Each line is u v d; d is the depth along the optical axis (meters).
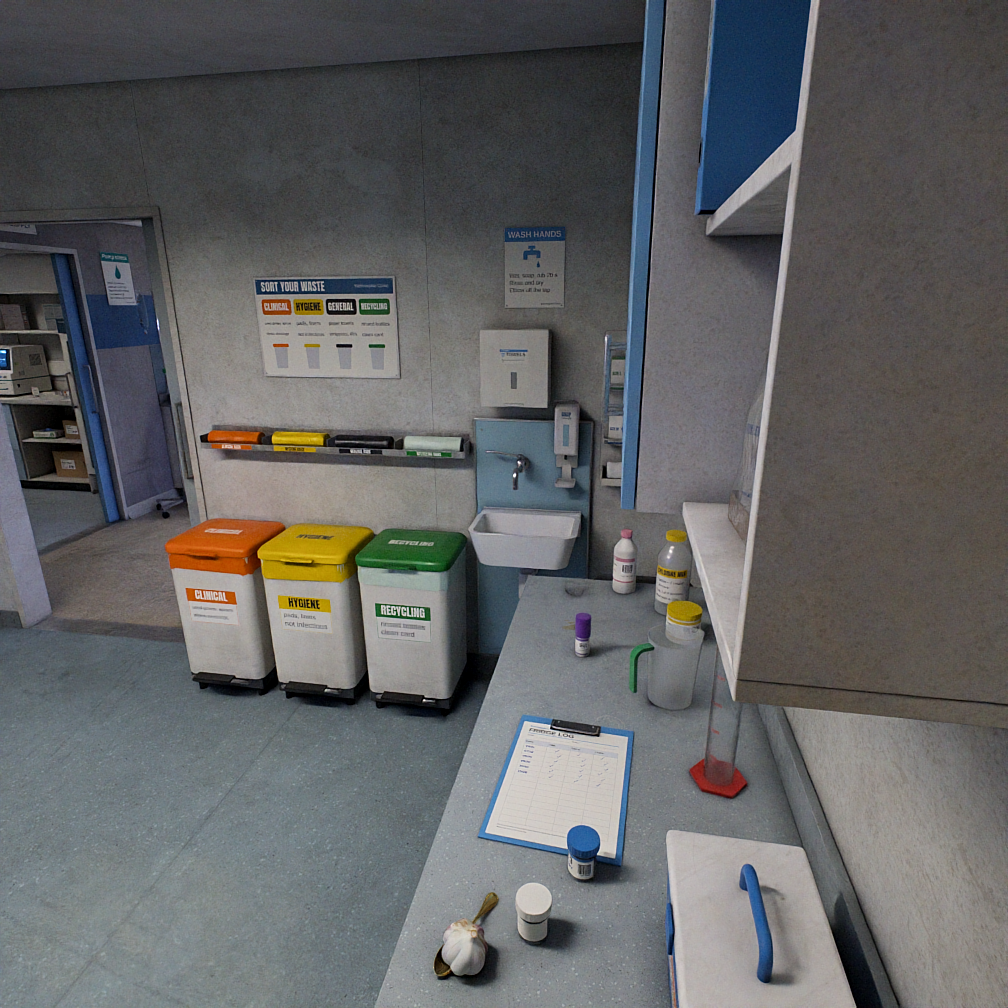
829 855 0.896
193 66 2.435
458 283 2.582
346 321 2.705
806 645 0.421
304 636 2.757
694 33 0.679
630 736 1.262
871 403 0.370
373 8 1.965
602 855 0.989
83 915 1.885
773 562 0.408
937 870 0.642
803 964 0.679
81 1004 1.646
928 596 0.397
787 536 0.402
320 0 1.912
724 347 0.767
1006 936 0.530
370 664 2.741
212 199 2.661
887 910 0.748
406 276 2.611
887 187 0.337
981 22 0.311
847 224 0.346
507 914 0.899
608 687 1.428
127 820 2.230
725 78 0.618
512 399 2.543
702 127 0.660
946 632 0.402
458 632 2.801
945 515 0.381
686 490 0.826
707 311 0.758
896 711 0.423
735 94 0.621
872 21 0.318
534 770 1.170
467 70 2.349
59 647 3.361
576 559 2.823
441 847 1.011
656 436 0.813
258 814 2.252
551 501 2.764
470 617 3.032
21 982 1.700
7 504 3.400
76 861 2.067
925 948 0.658
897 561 0.394
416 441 2.725
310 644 2.764
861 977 0.766
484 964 0.832
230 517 3.108
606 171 2.365
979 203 0.332
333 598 2.669
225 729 2.703
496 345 2.487
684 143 0.711
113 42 2.212
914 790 0.697
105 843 2.136
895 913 0.728
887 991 0.720
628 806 1.091
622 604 1.820
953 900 0.611
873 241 0.346
